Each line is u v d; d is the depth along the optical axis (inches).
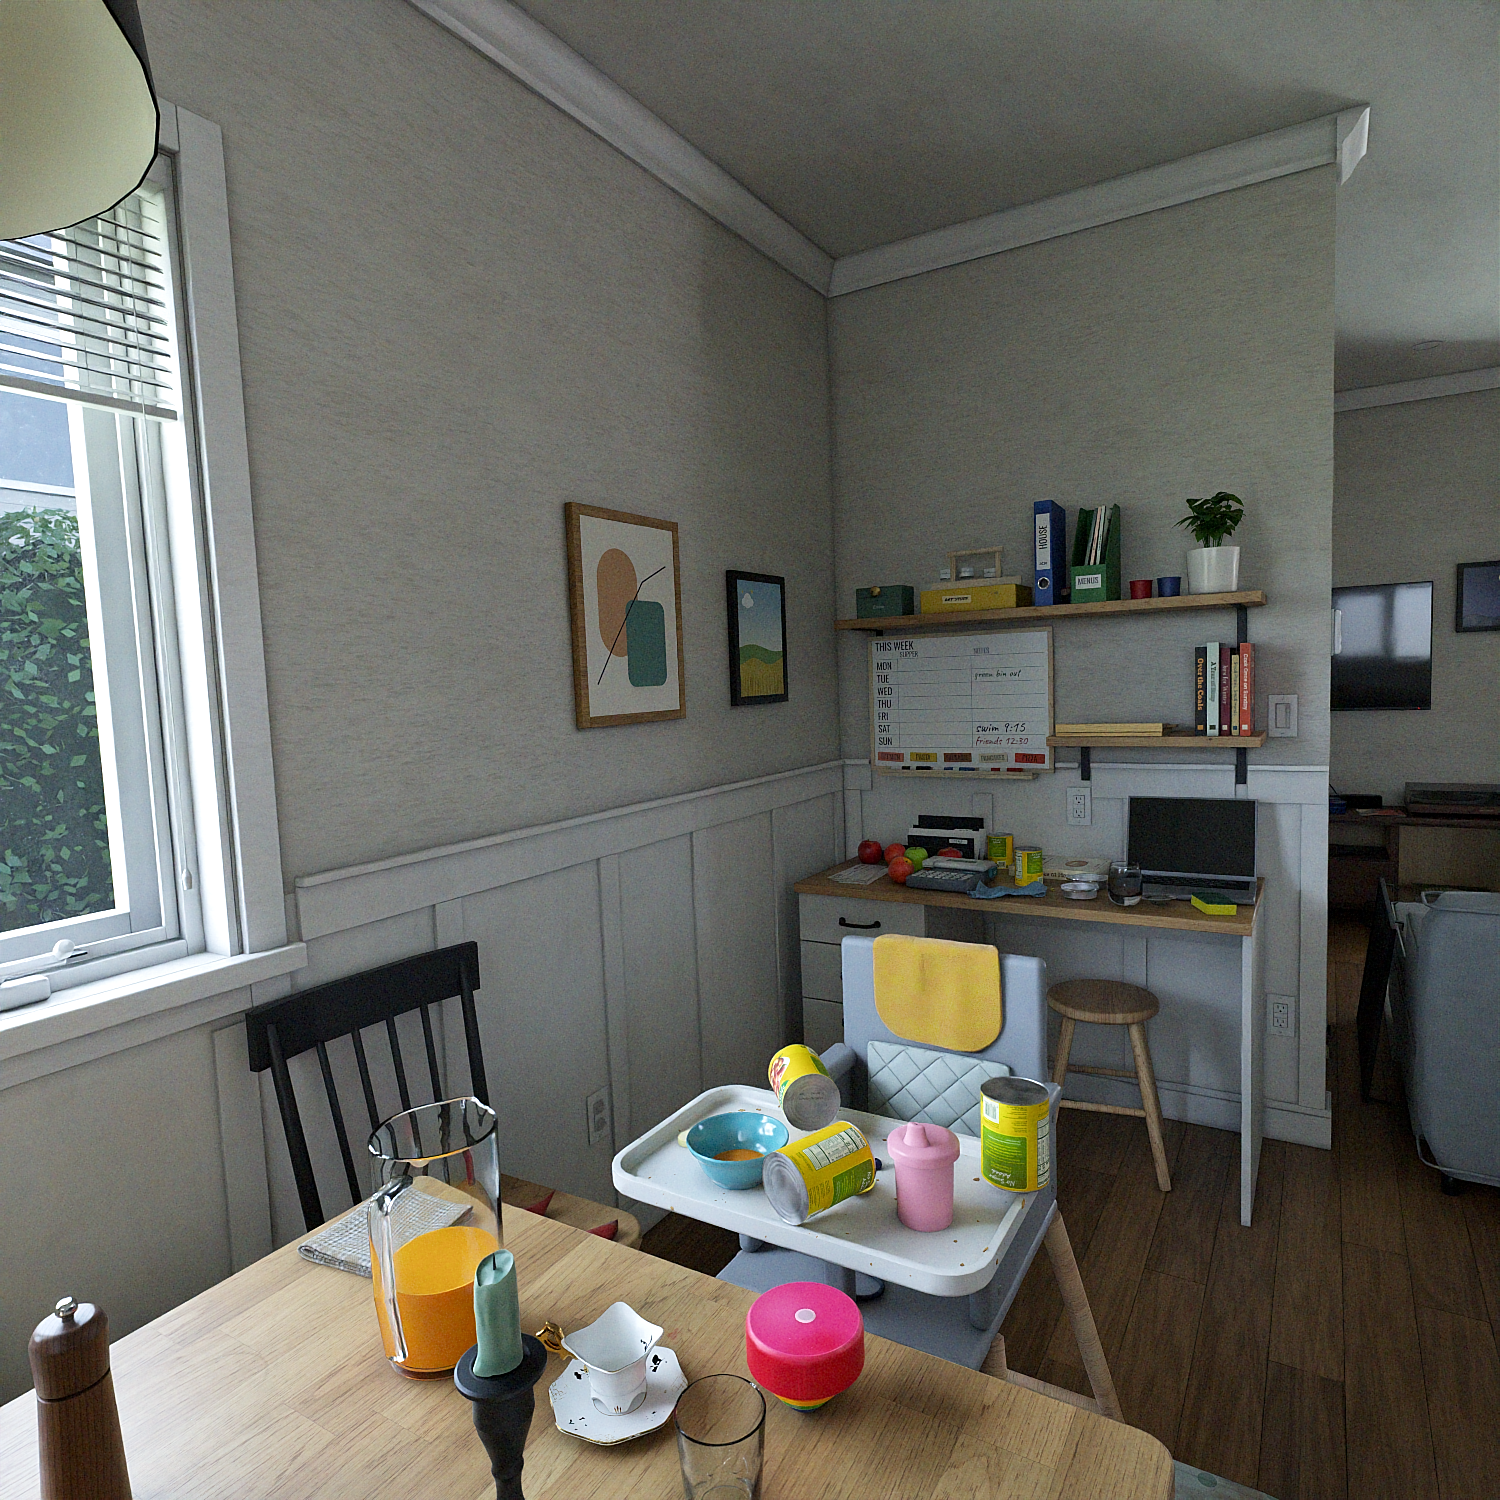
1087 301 108.09
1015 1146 41.17
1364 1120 108.90
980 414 115.55
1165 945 110.02
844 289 122.70
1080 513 106.49
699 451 99.82
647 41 78.16
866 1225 40.64
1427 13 78.50
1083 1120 111.53
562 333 81.86
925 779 123.52
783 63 81.66
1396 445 188.86
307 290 61.45
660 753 94.48
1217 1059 108.23
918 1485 28.20
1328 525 98.03
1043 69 83.89
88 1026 49.38
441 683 71.05
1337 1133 106.19
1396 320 151.26
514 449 77.18
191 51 55.07
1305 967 102.44
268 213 59.15
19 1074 47.74
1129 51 81.88
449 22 70.50
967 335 115.50
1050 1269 84.33
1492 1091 89.10
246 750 57.59
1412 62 84.97
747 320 107.76
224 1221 57.35
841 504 126.18
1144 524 107.12
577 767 84.03
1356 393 189.81
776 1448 29.75
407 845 68.56
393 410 67.18
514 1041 77.76
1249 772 103.51
